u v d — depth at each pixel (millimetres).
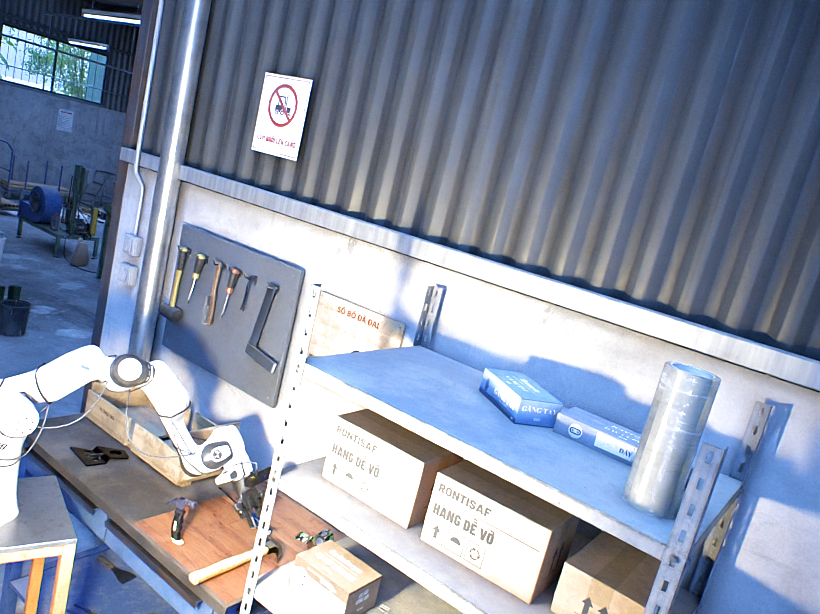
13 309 5687
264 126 2623
